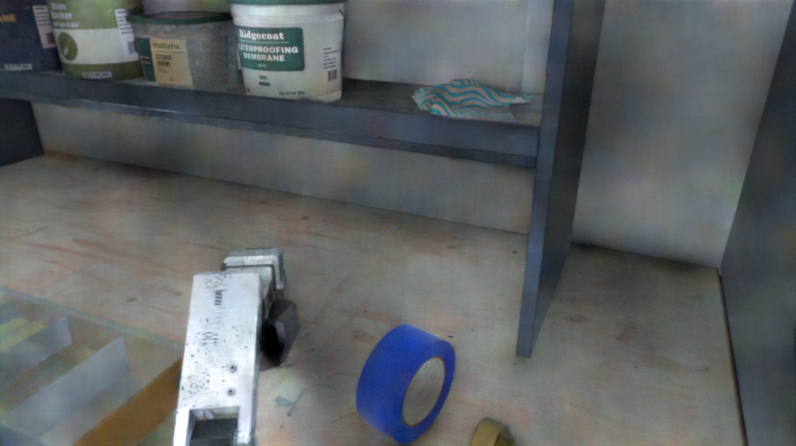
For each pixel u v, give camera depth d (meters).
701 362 0.749
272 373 0.728
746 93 0.866
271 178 1.314
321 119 0.742
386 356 0.585
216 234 1.102
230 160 1.344
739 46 0.847
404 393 0.575
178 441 0.388
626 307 0.869
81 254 1.026
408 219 1.167
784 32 0.818
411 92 0.970
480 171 1.095
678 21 0.866
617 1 0.889
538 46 0.934
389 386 0.568
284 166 1.285
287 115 0.761
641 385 0.708
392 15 1.046
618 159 0.981
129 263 0.995
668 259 1.010
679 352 0.768
